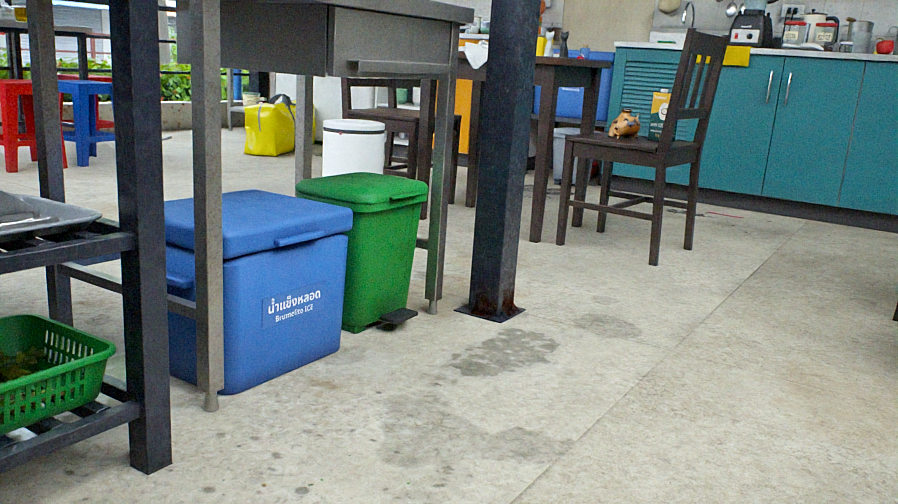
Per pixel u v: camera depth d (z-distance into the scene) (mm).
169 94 7528
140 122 1150
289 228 1638
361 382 1719
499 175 2115
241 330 1581
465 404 1646
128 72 1126
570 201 3101
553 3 5270
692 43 2717
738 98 4164
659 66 4361
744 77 4128
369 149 3156
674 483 1387
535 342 2041
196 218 1432
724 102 4207
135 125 1144
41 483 1252
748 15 4281
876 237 3798
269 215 1670
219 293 1479
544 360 1921
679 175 4412
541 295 2459
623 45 4425
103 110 5656
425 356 1893
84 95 4173
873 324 2400
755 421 1661
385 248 1995
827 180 4006
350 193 1878
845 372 1982
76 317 1990
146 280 1215
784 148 4088
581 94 4818
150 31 1135
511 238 2187
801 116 4015
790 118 4045
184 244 1561
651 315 2335
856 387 1888
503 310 2234
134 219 1184
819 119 3973
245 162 4782
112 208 3264
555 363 1907
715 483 1397
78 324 1943
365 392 1670
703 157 4321
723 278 2823
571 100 4862
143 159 1167
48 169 1668
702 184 4352
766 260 3151
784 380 1900
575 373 1853
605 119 4780
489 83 2079
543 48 3415
